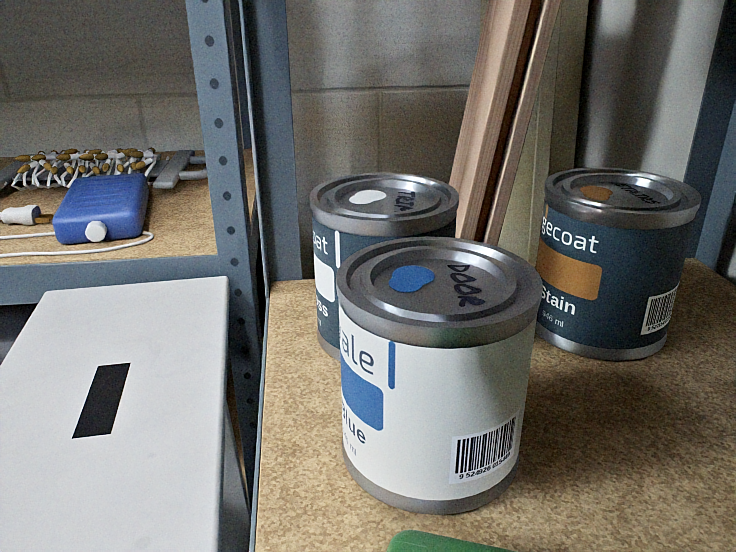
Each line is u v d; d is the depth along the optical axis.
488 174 0.695
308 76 1.036
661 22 0.712
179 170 0.862
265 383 0.452
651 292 0.448
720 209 0.603
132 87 1.012
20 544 0.349
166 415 0.450
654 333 0.469
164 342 0.539
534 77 0.652
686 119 0.676
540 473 0.369
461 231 0.723
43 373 0.498
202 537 0.352
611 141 0.841
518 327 0.302
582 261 0.449
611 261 0.438
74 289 0.631
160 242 0.690
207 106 0.593
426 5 1.008
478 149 0.685
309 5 0.988
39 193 0.848
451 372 0.297
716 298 0.564
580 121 0.930
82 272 0.654
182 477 0.394
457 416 0.310
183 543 0.349
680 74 0.682
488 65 0.676
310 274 1.200
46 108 1.011
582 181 0.496
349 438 0.357
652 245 0.430
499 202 0.711
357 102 1.064
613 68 0.825
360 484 0.357
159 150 1.062
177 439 0.427
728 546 0.321
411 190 0.484
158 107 1.031
